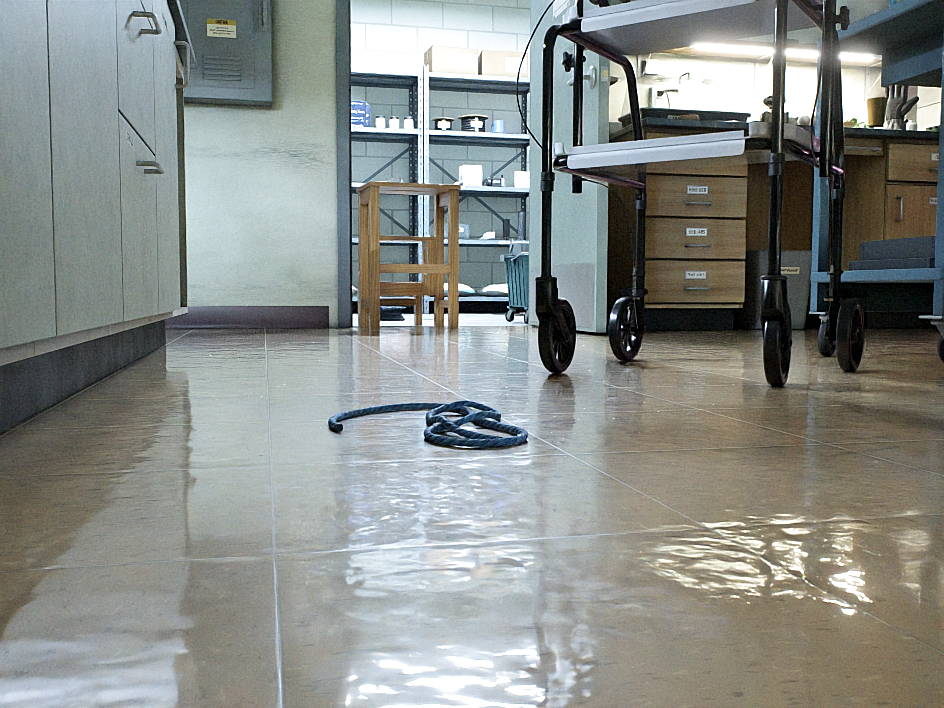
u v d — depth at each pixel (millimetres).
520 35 7264
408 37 7066
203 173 4036
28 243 860
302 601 496
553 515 689
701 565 564
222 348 2679
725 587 522
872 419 1215
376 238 3993
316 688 388
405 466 880
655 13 1711
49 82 957
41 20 923
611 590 516
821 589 519
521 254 4970
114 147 1372
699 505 722
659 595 508
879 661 418
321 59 4117
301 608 485
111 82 1352
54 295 965
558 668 409
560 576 541
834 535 634
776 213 1561
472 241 6813
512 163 7321
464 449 976
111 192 1339
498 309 7372
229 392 1518
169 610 482
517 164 7331
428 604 492
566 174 3828
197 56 3889
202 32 3887
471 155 7240
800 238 4654
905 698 380
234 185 4069
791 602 497
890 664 414
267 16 3944
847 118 4737
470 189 6783
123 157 1460
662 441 1031
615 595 508
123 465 881
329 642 439
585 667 410
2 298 772
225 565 561
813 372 1926
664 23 1832
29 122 870
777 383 1619
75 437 1049
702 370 1969
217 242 4069
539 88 4183
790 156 1791
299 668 408
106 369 1806
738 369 1996
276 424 1155
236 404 1357
